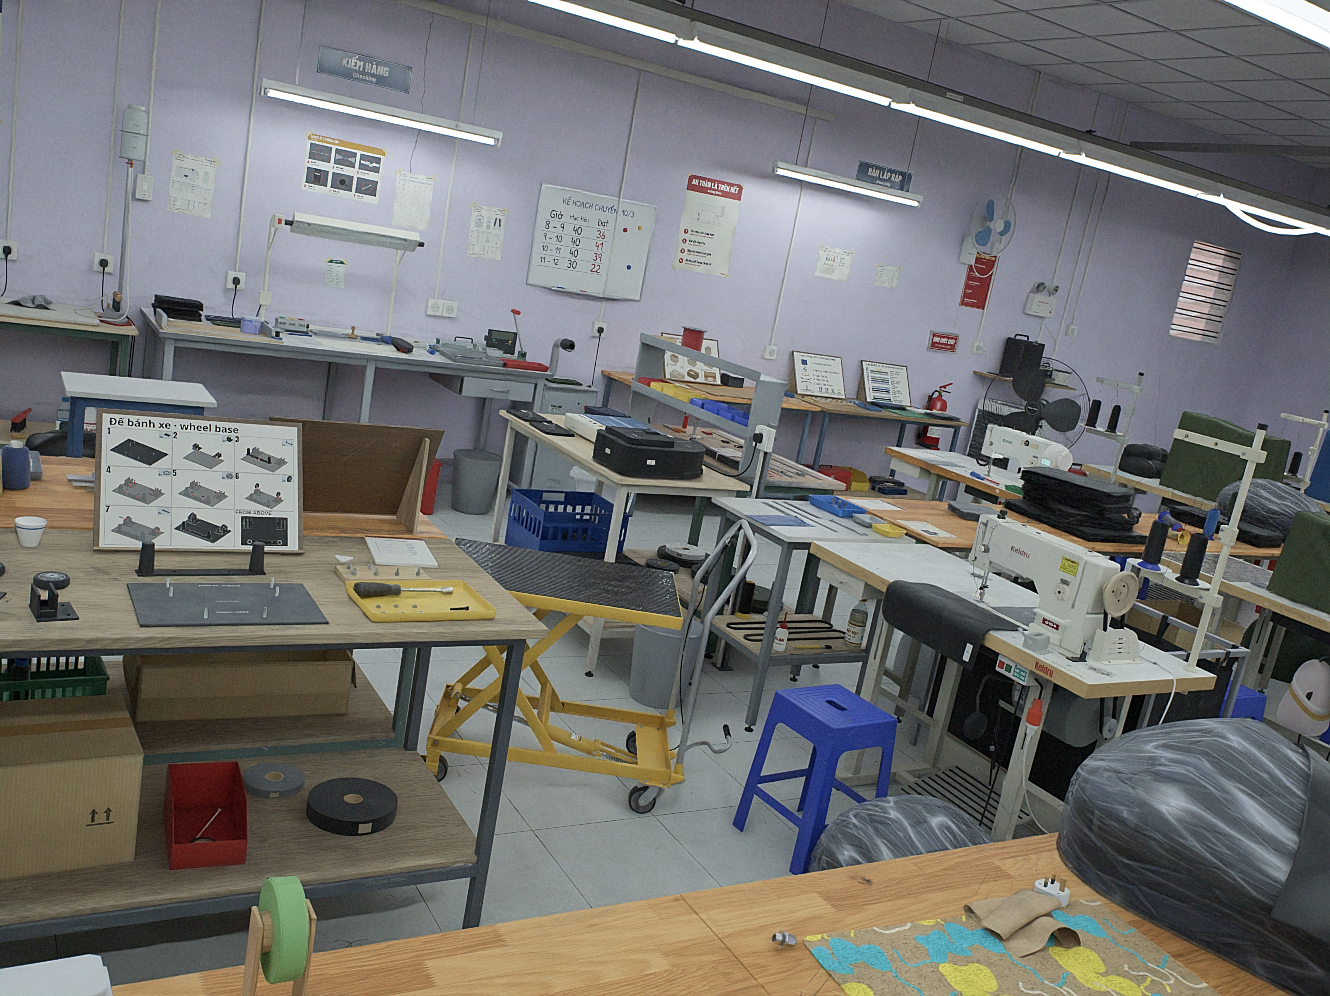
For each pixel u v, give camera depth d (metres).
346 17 6.019
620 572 3.622
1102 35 7.040
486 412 6.937
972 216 8.247
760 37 4.931
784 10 7.276
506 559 3.535
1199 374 10.358
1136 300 9.667
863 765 4.088
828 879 1.785
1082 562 3.208
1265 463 6.552
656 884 3.090
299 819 2.684
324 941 2.609
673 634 4.412
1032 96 8.462
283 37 5.898
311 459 2.914
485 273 6.781
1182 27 6.517
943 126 8.154
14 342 5.680
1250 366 10.699
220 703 3.071
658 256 7.317
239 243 6.049
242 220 6.027
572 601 3.268
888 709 4.668
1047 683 3.199
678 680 3.784
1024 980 1.609
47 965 1.191
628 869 3.137
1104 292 9.447
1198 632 3.244
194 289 6.020
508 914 2.837
